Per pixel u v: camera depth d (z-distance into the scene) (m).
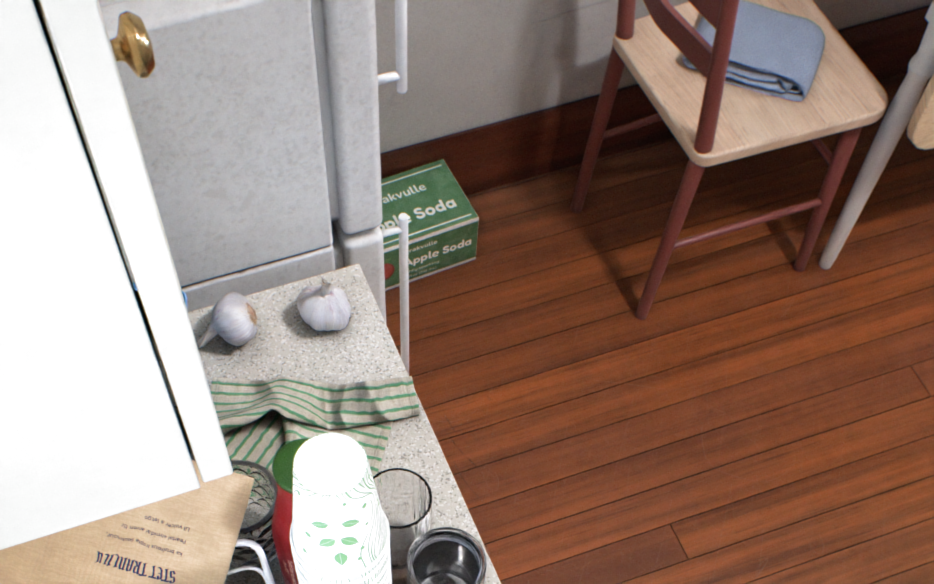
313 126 1.156
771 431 2.281
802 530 2.186
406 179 2.386
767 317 2.402
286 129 1.147
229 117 1.109
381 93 2.225
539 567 2.148
